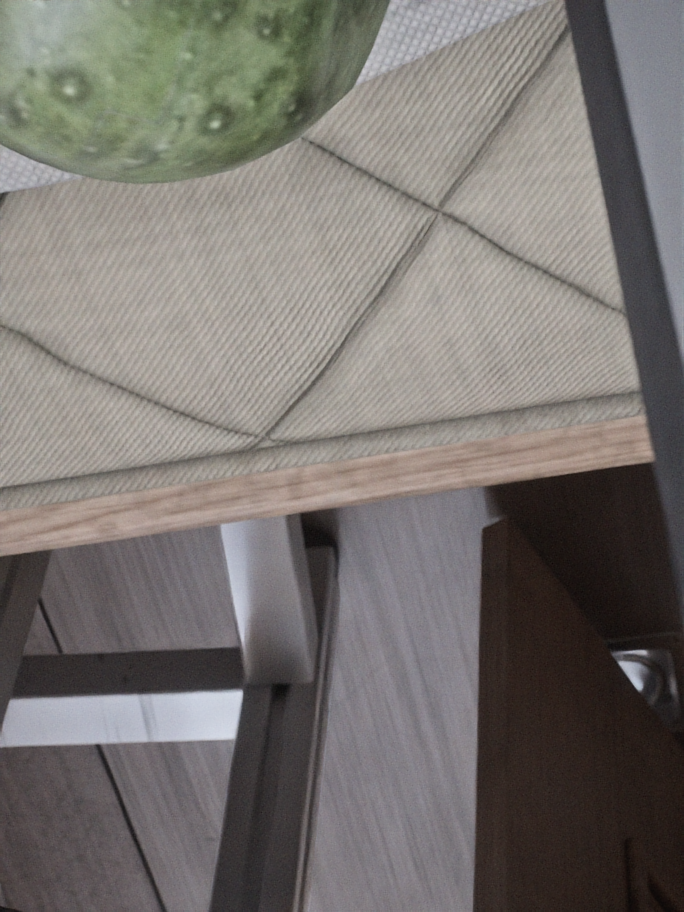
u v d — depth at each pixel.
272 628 1.098
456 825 1.367
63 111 0.205
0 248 0.291
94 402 0.306
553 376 0.302
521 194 0.281
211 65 0.203
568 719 1.143
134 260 0.288
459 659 1.285
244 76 0.205
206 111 0.206
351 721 1.321
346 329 0.296
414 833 1.374
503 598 1.146
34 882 1.424
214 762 1.349
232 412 0.307
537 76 0.271
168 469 0.324
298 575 1.082
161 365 0.301
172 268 0.289
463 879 1.396
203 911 1.430
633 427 0.372
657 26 0.052
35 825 1.392
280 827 1.036
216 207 0.283
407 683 1.299
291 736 1.088
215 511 0.389
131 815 1.381
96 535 0.395
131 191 0.283
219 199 0.282
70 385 0.304
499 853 0.996
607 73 0.054
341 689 1.306
